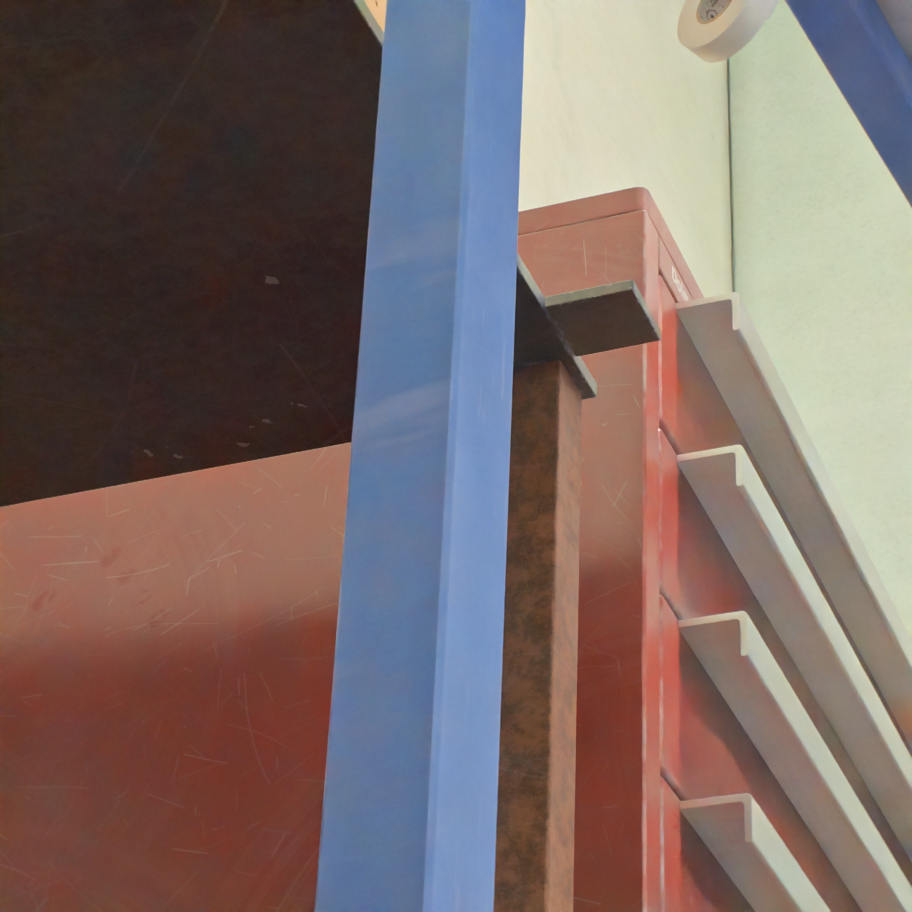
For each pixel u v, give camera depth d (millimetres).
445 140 653
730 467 1222
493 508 608
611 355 1208
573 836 985
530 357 1083
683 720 1149
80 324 1077
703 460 1218
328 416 1130
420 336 620
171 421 1139
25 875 1174
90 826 1175
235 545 1234
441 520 585
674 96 3400
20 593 1271
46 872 1170
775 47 3740
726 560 1281
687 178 3388
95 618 1243
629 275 1230
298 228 1013
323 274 1039
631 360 1201
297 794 1140
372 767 558
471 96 659
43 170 989
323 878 548
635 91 3197
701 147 3503
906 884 1404
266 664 1187
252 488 1249
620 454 1174
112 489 1285
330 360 1092
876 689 1599
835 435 3324
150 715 1197
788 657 1377
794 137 3631
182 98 949
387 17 691
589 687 1111
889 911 1441
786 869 1143
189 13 909
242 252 1029
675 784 1120
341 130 960
